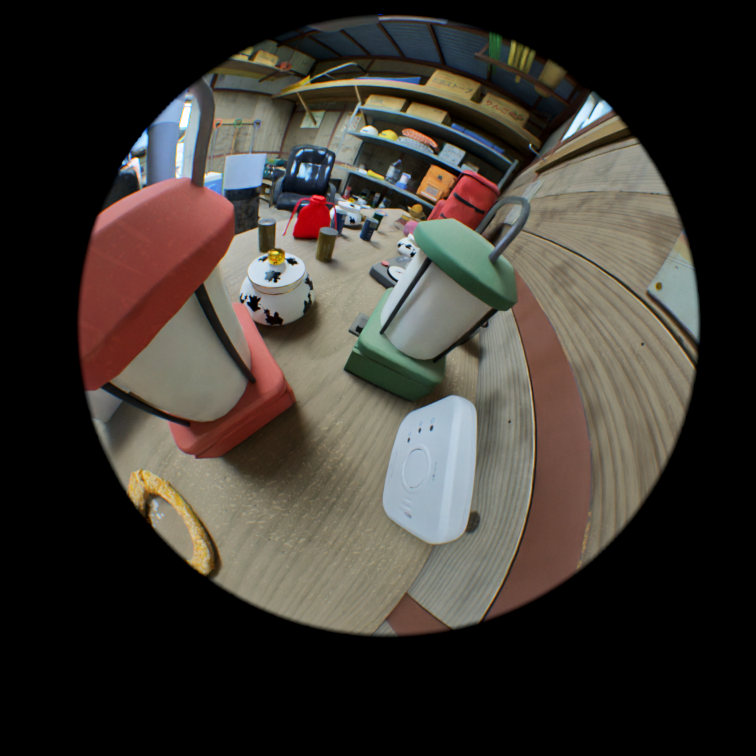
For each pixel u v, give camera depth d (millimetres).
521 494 75
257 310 149
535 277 262
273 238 238
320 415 148
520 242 399
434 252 90
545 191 320
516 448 123
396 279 307
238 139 830
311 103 958
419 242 99
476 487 126
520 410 155
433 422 120
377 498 112
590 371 87
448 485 68
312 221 291
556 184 250
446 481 71
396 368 154
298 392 152
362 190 1765
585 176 111
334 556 52
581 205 142
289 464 105
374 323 164
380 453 146
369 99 727
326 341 203
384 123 1158
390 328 152
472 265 83
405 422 163
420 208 846
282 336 180
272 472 92
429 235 93
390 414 179
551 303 192
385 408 181
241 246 231
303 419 138
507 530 51
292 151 944
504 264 87
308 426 136
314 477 106
